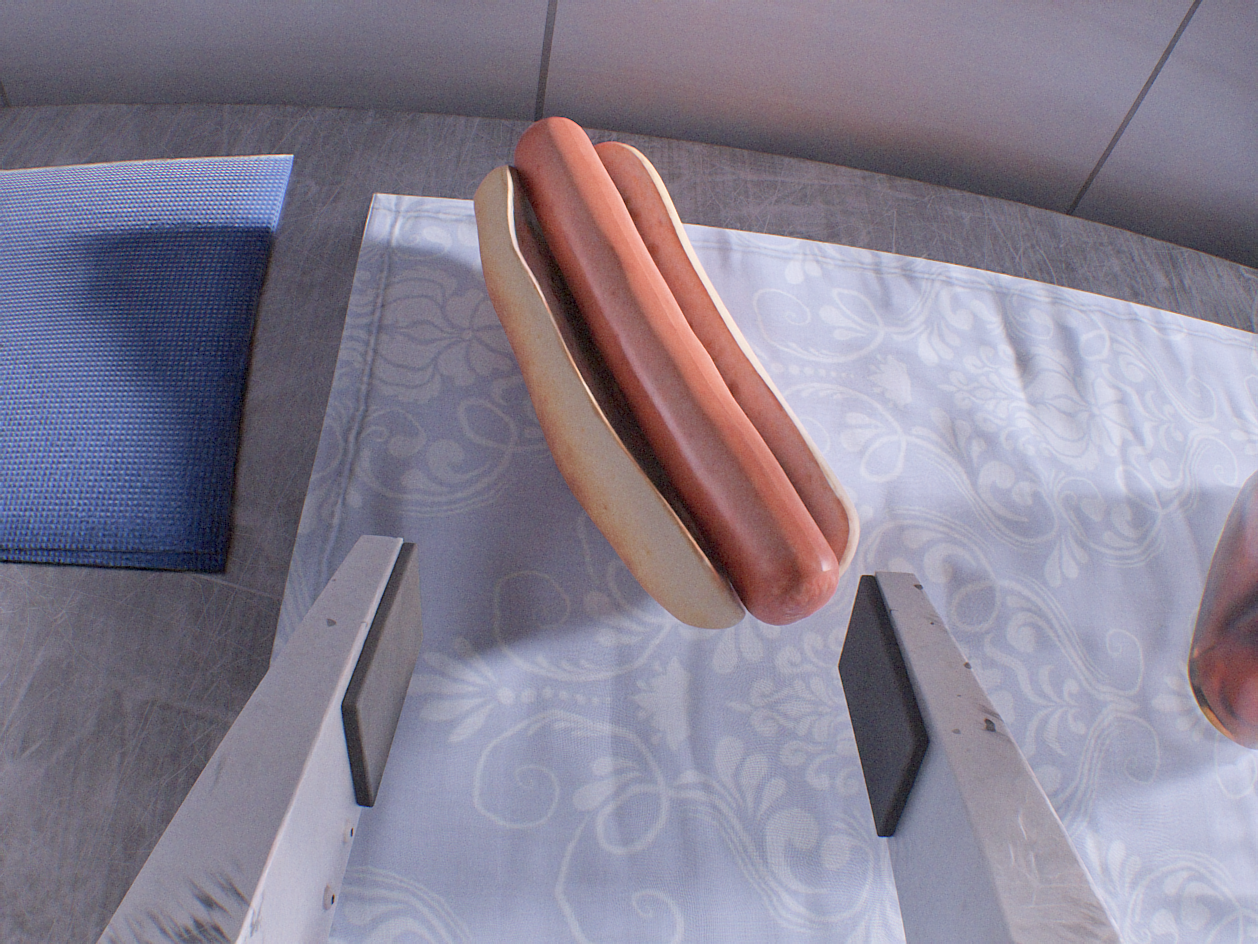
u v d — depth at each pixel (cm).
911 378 24.1
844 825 17.7
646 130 30.2
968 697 9.9
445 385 21.7
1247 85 26.2
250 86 28.0
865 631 11.8
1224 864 18.1
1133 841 18.2
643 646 19.1
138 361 20.3
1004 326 25.9
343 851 9.5
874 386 23.8
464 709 17.8
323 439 20.4
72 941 14.0
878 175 28.6
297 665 9.6
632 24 26.6
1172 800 18.8
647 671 18.9
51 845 14.8
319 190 24.5
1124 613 21.4
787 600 16.3
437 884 16.0
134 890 6.5
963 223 28.2
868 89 28.4
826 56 27.4
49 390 19.5
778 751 18.4
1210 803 18.9
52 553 17.7
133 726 16.4
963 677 10.3
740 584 16.9
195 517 18.6
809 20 26.3
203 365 20.6
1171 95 27.1
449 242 24.0
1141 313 27.6
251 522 19.2
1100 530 22.6
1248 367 27.5
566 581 19.6
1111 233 29.7
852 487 22.0
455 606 18.9
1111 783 18.9
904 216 27.8
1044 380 25.0
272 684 9.2
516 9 26.1
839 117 29.5
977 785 8.6
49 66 26.1
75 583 17.7
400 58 27.5
